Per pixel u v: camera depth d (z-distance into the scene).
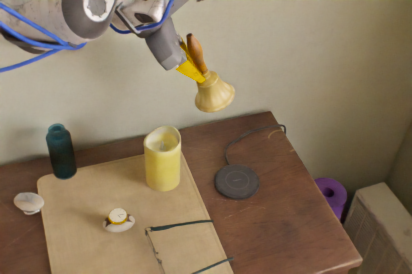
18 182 1.195
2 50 1.054
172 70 1.228
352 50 1.377
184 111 1.328
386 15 1.333
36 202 1.108
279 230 1.138
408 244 1.550
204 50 1.219
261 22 1.218
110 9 0.802
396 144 1.741
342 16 1.287
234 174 1.227
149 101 1.269
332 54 1.363
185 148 1.290
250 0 1.167
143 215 1.143
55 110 1.196
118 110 1.256
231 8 1.165
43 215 1.131
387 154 1.763
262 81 1.347
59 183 1.193
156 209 1.155
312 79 1.402
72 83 1.162
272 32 1.249
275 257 1.091
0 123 1.171
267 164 1.266
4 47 1.051
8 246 1.081
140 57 1.174
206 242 1.103
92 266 1.053
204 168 1.249
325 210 1.180
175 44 0.930
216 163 1.261
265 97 1.390
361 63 1.422
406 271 1.599
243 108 1.390
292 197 1.201
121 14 0.856
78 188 1.185
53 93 1.163
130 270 1.051
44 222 1.119
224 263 1.071
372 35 1.364
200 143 1.304
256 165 1.263
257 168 1.256
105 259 1.065
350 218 1.764
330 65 1.388
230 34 1.213
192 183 1.210
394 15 1.342
